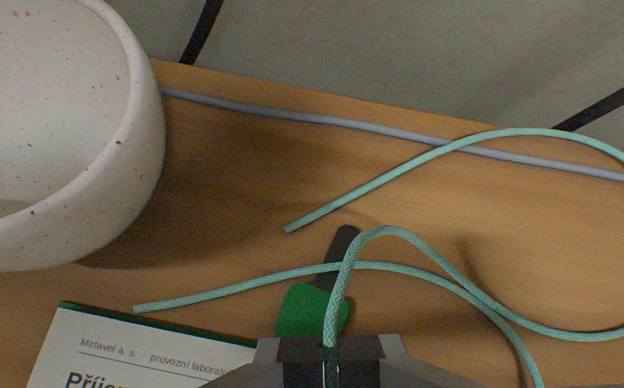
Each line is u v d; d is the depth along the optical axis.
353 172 0.212
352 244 0.136
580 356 0.187
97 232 0.148
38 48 0.180
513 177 0.215
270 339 0.122
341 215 0.204
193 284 0.190
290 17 0.276
